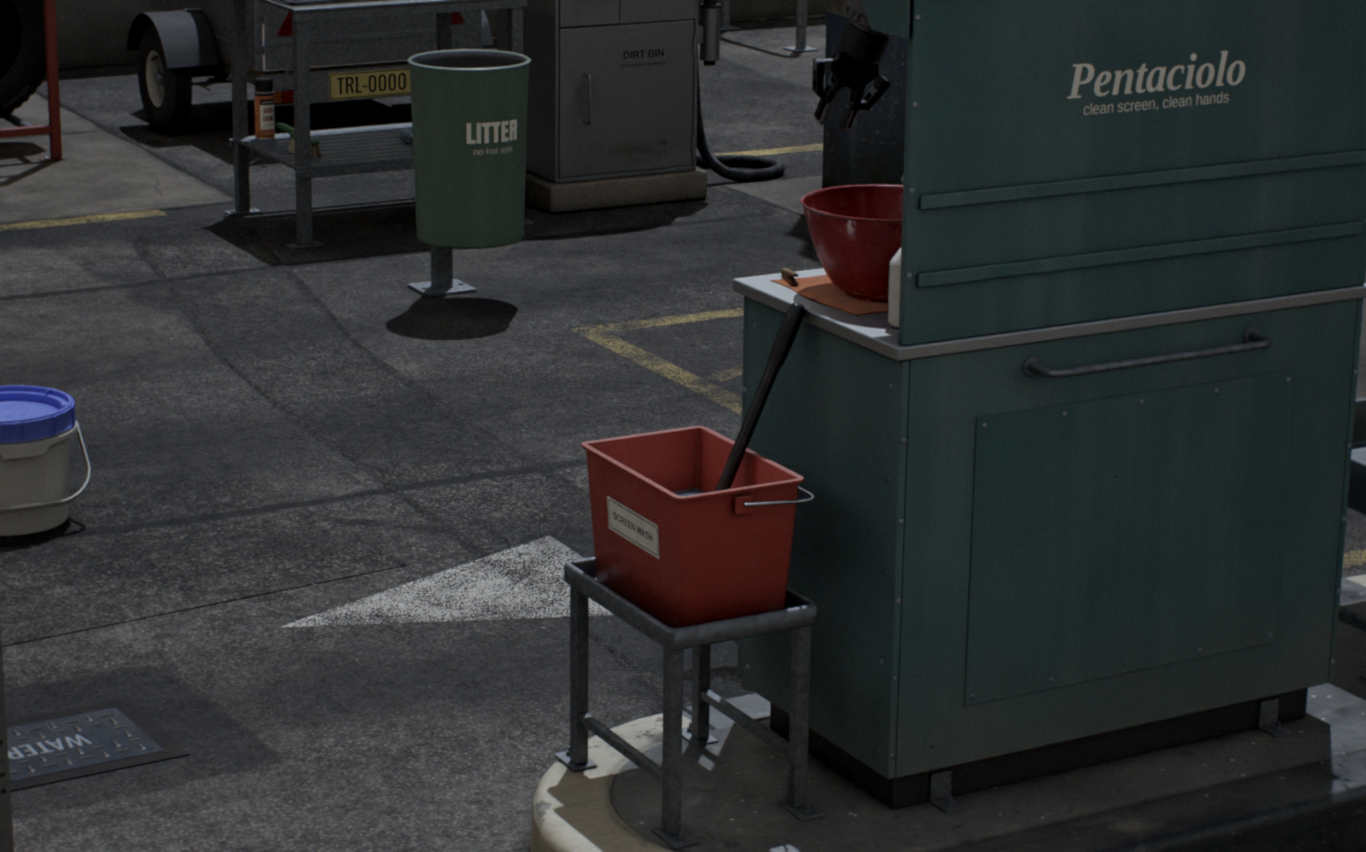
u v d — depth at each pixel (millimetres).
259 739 5277
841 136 10002
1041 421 4556
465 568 6200
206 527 6445
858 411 4530
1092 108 4459
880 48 4631
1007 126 4389
